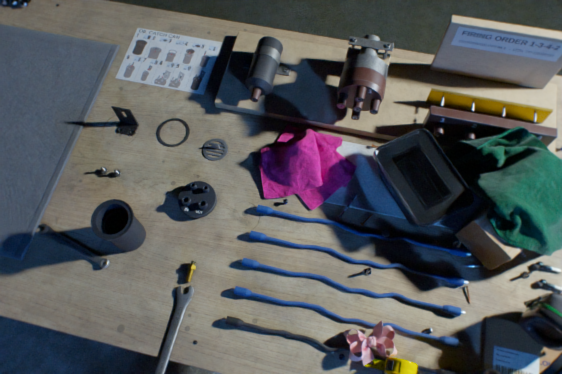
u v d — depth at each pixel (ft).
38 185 3.162
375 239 2.947
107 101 3.421
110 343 2.764
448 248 2.872
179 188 3.132
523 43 2.924
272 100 3.298
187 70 3.499
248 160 3.194
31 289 2.906
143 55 3.568
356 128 3.187
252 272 2.896
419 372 2.641
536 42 2.892
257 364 2.689
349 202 3.026
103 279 2.913
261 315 2.794
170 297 2.855
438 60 3.237
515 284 2.808
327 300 2.813
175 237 3.001
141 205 3.095
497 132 2.971
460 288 2.811
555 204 2.655
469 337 2.703
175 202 3.095
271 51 3.228
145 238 3.006
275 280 2.871
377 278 2.853
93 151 3.265
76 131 3.310
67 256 2.979
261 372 2.672
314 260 2.910
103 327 2.801
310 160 2.986
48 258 2.979
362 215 3.012
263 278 2.879
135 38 3.634
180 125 3.320
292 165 3.014
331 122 3.212
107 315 2.827
